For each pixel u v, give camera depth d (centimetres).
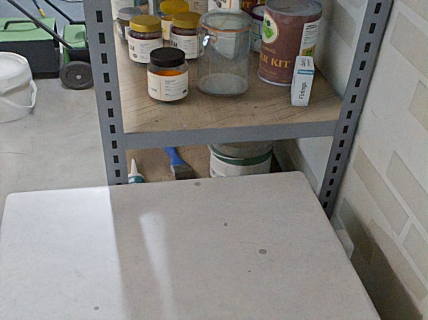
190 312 76.2
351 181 109.0
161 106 102.9
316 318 76.1
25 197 94.4
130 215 91.7
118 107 90.8
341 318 76.3
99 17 79.2
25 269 81.4
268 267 83.4
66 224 89.4
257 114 101.8
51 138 247.1
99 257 83.8
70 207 92.8
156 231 88.9
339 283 81.4
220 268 82.9
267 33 105.6
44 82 288.4
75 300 77.1
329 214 120.1
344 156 108.0
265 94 108.0
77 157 236.3
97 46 82.4
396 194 91.3
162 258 84.1
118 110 91.2
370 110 97.6
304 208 94.7
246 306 77.3
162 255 84.6
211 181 99.8
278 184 99.8
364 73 94.4
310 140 130.3
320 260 85.0
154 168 152.0
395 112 88.8
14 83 243.8
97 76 86.0
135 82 110.0
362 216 105.5
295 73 102.1
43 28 262.8
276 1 105.9
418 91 81.2
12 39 269.4
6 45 270.4
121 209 92.8
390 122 90.8
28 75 250.6
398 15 84.8
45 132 250.8
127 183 103.4
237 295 78.9
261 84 111.2
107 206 93.3
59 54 299.9
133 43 111.9
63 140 246.2
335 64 110.9
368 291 106.4
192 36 113.1
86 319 74.6
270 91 109.0
